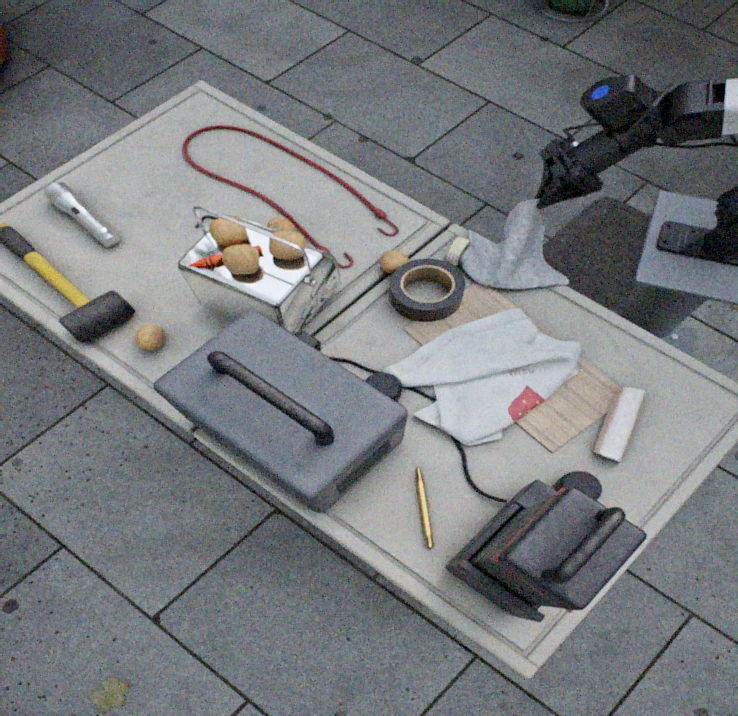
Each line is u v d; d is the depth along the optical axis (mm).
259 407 850
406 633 1573
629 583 1625
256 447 828
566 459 1016
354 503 985
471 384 1058
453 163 2168
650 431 1037
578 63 2361
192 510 1690
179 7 2464
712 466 1014
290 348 885
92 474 1726
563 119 2250
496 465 1012
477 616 922
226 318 1113
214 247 973
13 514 1681
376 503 986
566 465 1013
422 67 2345
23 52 2360
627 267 2004
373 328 1108
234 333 894
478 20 2449
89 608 1590
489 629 918
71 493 1705
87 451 1752
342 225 1194
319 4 2478
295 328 1049
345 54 2370
